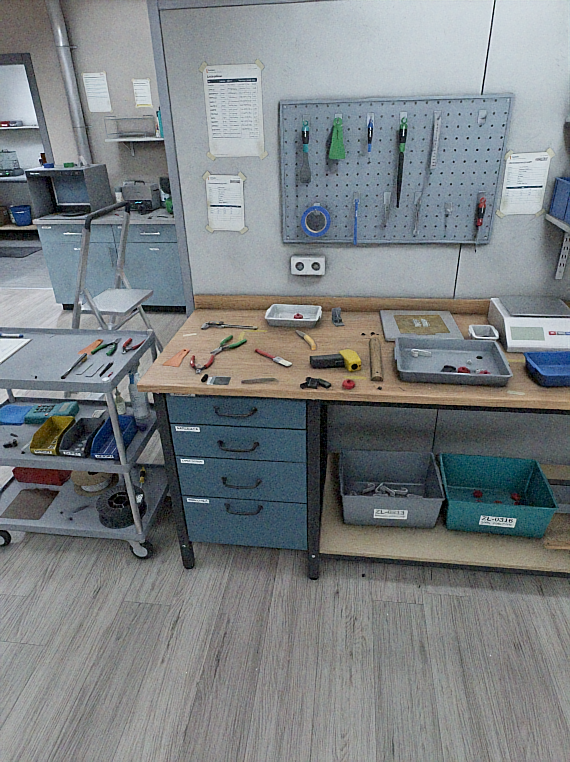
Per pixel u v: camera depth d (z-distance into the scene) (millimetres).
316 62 1731
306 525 1879
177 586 2004
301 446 1707
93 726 1558
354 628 1823
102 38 4177
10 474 2653
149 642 1797
